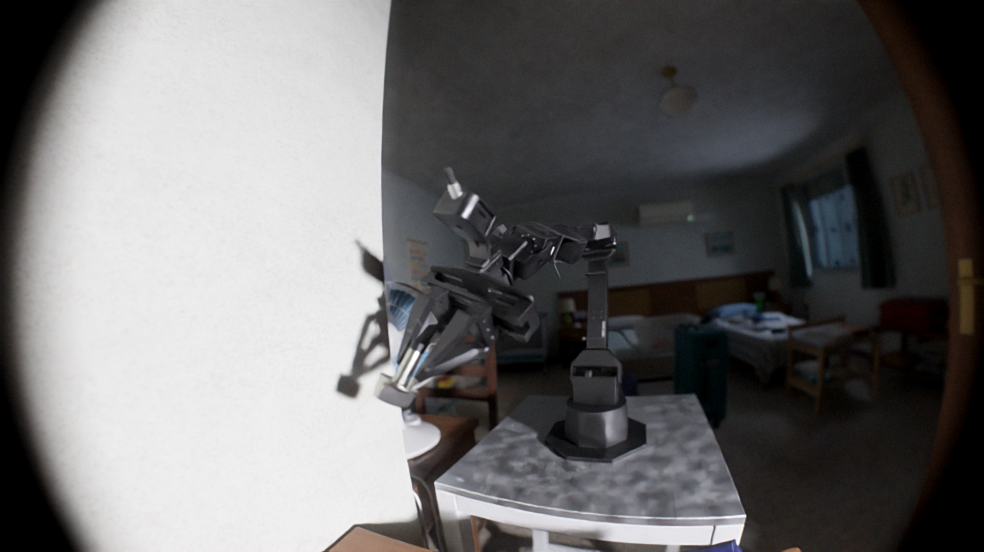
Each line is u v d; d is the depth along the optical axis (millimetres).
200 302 204
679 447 454
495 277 321
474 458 534
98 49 88
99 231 119
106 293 124
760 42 1114
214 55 197
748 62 1311
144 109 143
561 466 474
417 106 1896
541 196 4306
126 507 98
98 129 108
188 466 160
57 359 81
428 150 2590
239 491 197
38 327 71
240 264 249
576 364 593
